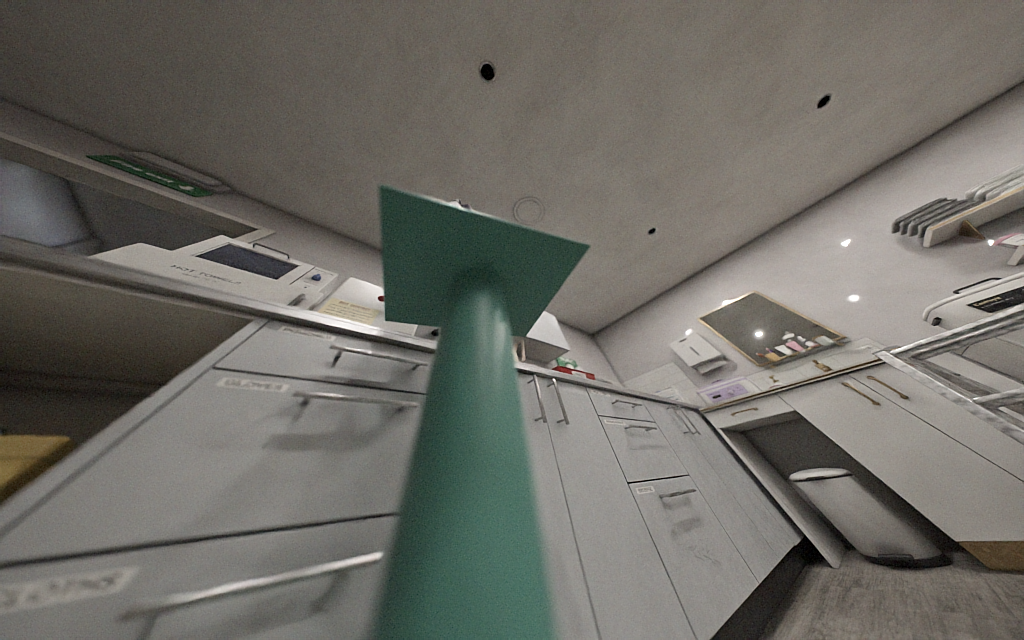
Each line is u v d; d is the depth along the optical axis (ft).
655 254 7.361
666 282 8.460
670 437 3.578
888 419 3.391
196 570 0.816
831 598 2.509
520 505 0.514
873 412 3.509
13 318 1.373
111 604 0.706
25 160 3.265
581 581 1.453
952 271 4.397
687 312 7.840
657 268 7.854
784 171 5.742
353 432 1.369
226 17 3.182
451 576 0.394
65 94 3.543
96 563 0.736
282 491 1.055
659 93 4.321
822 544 3.420
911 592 2.414
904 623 2.005
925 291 4.517
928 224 4.485
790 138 5.173
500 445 0.594
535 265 1.451
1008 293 3.203
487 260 1.381
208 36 3.285
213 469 0.994
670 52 3.923
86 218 4.842
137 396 2.089
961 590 2.331
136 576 0.755
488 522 0.459
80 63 3.340
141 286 1.305
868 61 4.302
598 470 2.232
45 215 4.329
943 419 3.094
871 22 3.915
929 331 4.284
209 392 1.160
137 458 0.913
